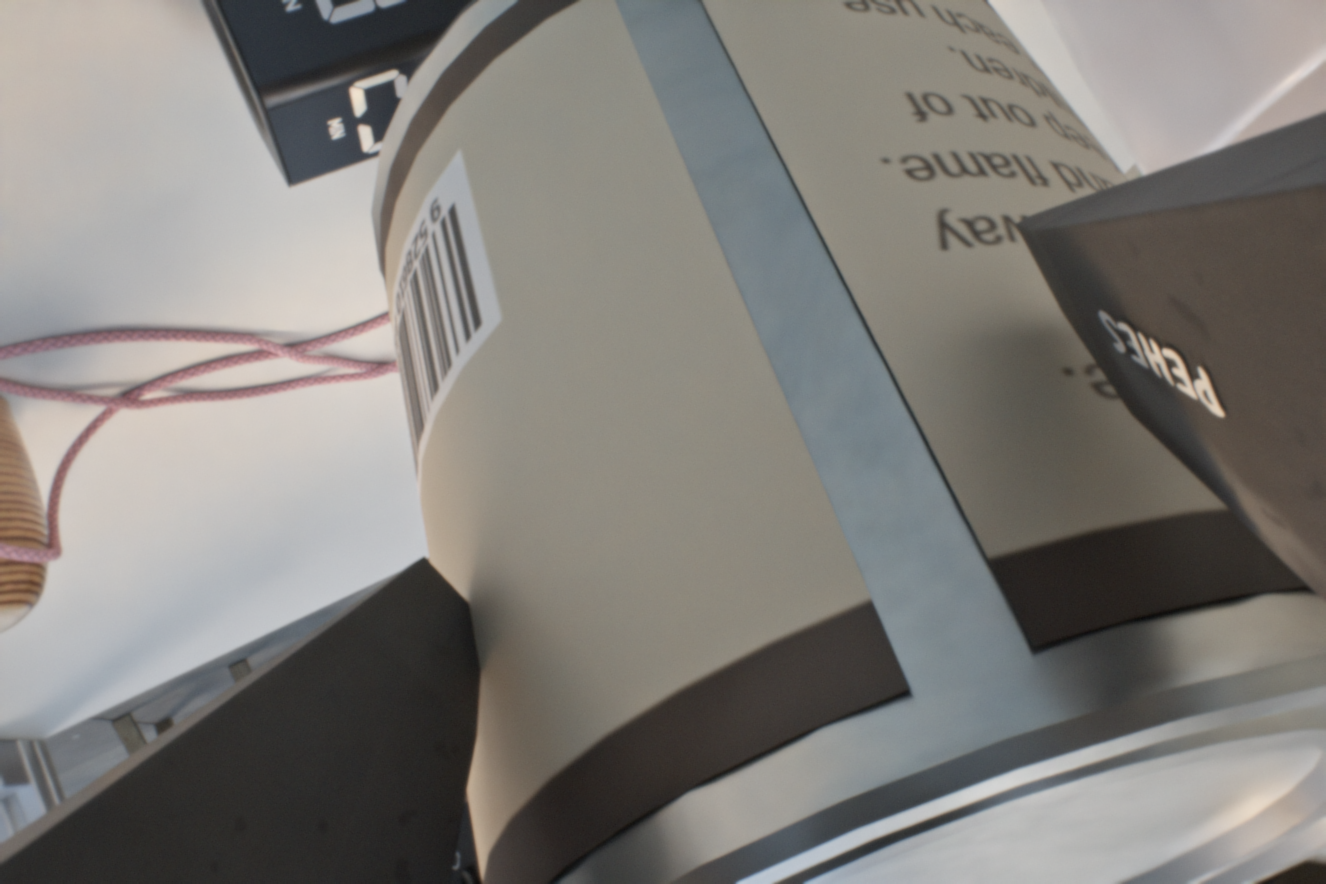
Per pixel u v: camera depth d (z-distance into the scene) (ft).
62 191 0.998
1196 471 0.265
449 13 0.743
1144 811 0.387
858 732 0.272
